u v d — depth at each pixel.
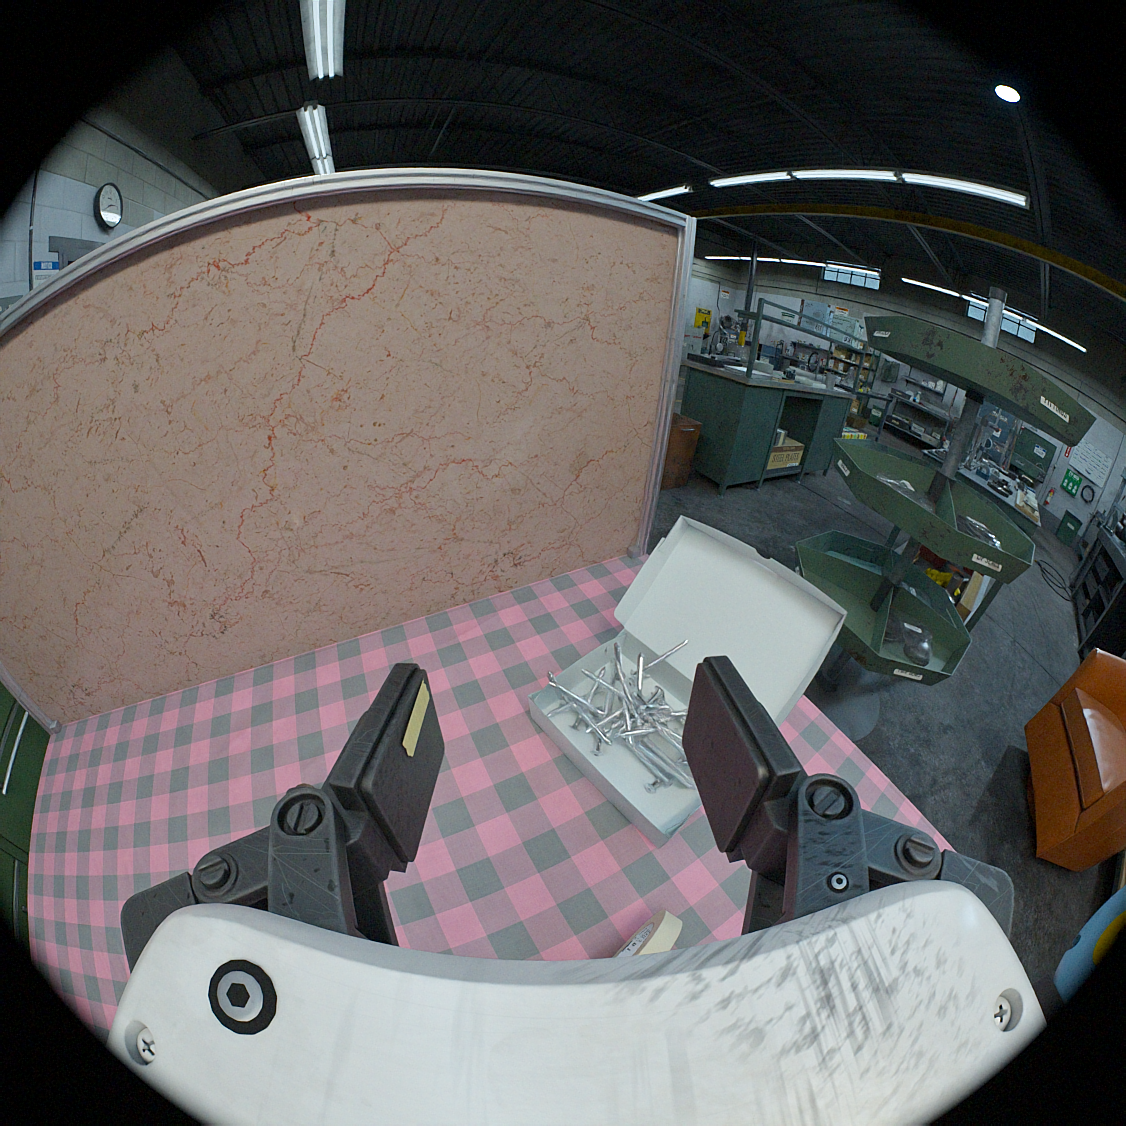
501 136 3.311
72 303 0.109
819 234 5.406
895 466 0.884
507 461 0.520
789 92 1.403
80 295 0.112
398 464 0.444
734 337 9.179
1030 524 0.871
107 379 0.186
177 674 0.398
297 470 0.379
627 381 0.537
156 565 0.319
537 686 0.504
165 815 0.257
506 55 1.446
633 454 0.624
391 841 0.059
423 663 0.522
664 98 2.139
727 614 0.433
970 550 0.577
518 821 0.357
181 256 0.175
